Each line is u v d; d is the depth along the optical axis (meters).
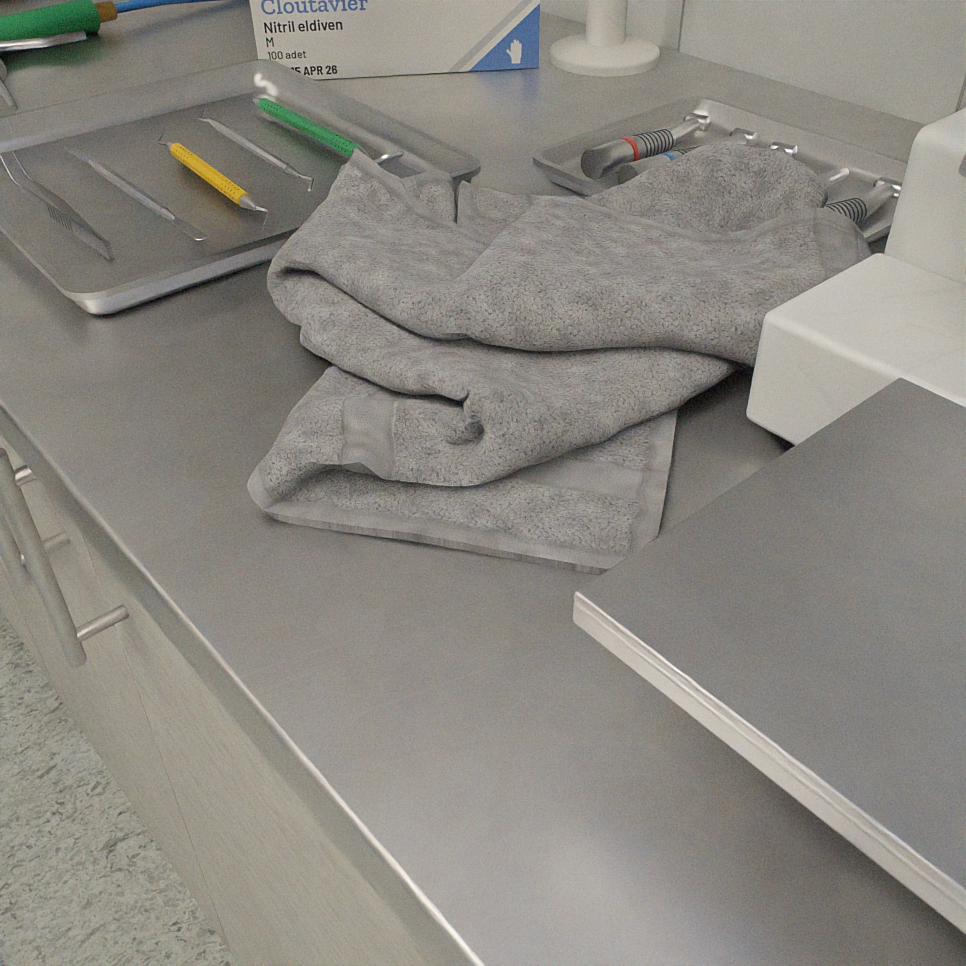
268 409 0.450
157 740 0.789
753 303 0.441
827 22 0.744
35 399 0.457
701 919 0.267
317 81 0.732
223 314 0.515
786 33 0.773
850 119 0.719
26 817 1.318
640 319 0.432
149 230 0.588
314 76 0.794
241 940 0.913
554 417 0.400
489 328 0.435
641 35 0.879
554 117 0.727
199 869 0.929
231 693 0.339
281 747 0.317
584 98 0.758
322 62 0.788
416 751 0.309
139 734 0.854
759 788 0.298
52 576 0.598
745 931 0.265
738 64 0.817
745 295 0.443
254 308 0.519
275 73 0.765
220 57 0.843
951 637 0.261
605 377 0.433
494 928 0.266
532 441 0.392
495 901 0.272
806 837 0.285
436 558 0.375
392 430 0.401
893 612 0.268
